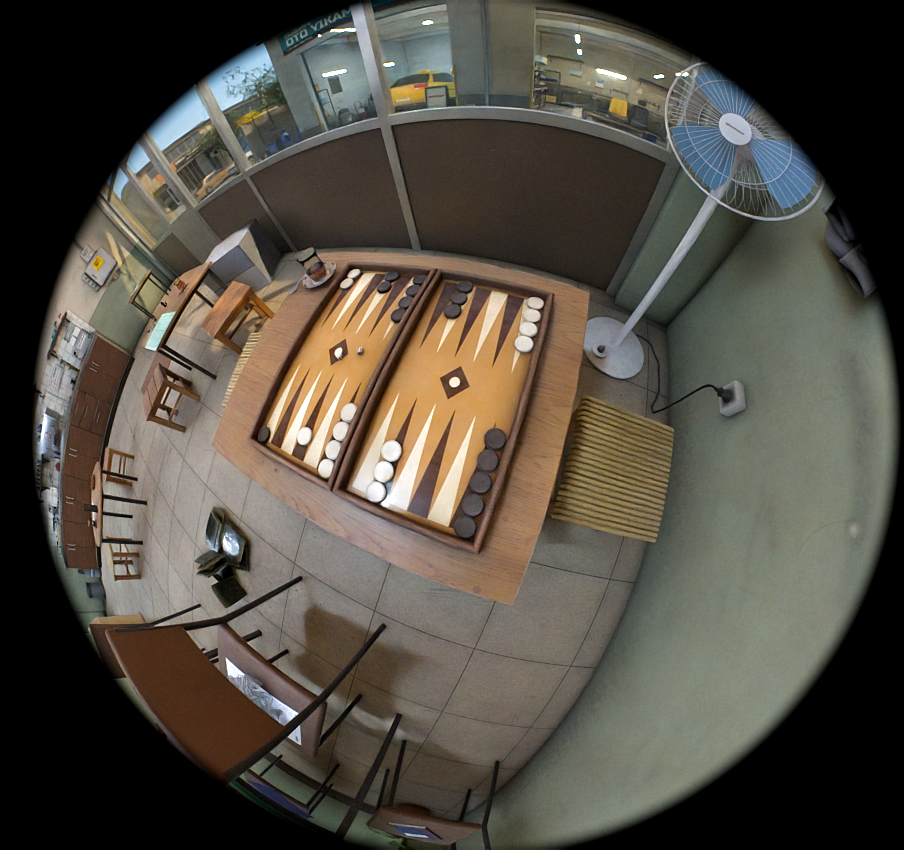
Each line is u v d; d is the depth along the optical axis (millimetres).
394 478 382
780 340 313
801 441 237
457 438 394
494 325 447
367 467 389
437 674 679
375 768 277
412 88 2920
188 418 1072
